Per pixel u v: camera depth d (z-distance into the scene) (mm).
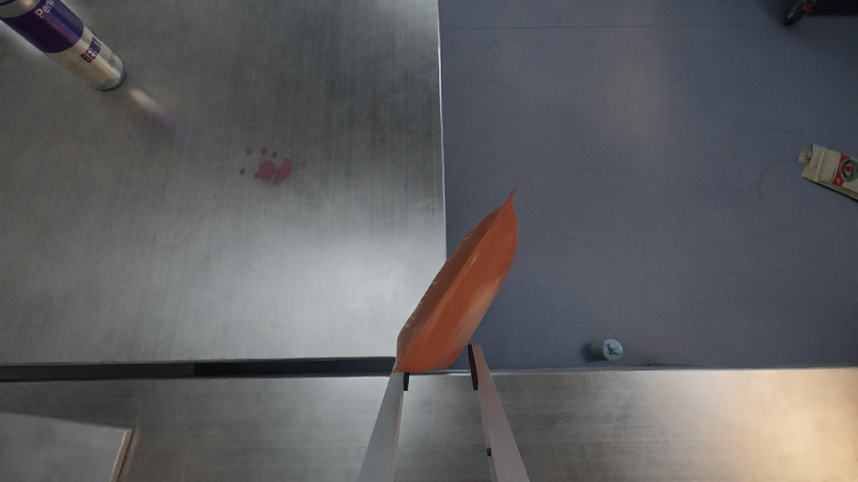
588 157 1467
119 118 470
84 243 425
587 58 1595
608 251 1362
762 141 1486
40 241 426
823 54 1601
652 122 1510
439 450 378
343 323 401
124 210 436
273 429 384
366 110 473
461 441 380
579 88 1554
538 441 380
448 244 1370
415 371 139
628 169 1452
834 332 1283
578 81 1563
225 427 384
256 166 452
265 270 417
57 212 436
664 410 388
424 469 374
